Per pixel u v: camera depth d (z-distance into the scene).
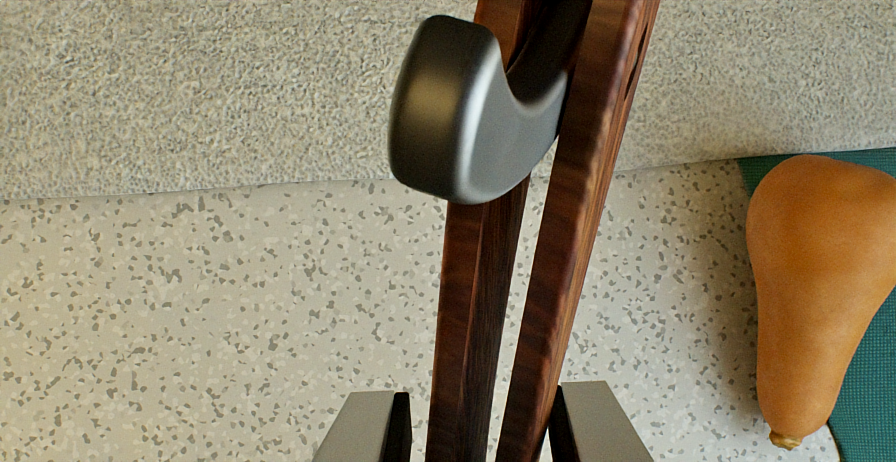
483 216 0.078
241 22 0.415
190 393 0.401
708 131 0.444
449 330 0.090
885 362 0.450
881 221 0.383
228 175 0.407
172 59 0.409
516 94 0.058
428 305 0.421
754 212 0.409
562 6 0.073
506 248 0.098
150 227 0.405
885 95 0.459
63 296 0.397
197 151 0.406
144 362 0.400
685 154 0.441
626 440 0.114
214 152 0.407
